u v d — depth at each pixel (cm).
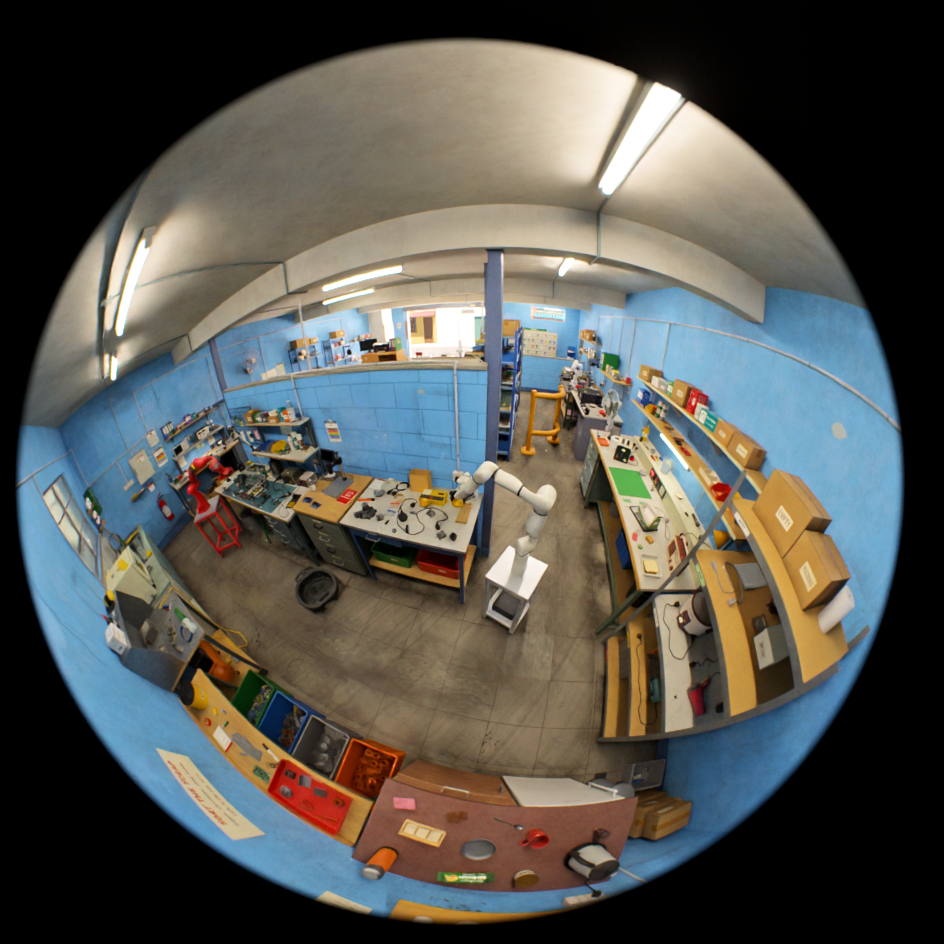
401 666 164.1
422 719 129.3
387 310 718.8
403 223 93.4
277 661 149.9
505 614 182.6
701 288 68.8
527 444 410.5
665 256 68.0
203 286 79.0
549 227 81.2
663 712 61.6
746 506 62.9
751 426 87.9
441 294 367.1
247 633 164.0
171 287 49.9
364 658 167.1
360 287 322.9
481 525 226.8
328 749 91.5
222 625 162.1
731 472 109.8
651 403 235.6
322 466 230.8
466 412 166.4
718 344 110.0
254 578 217.7
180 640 76.9
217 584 200.5
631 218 60.4
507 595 191.6
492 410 161.6
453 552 167.1
